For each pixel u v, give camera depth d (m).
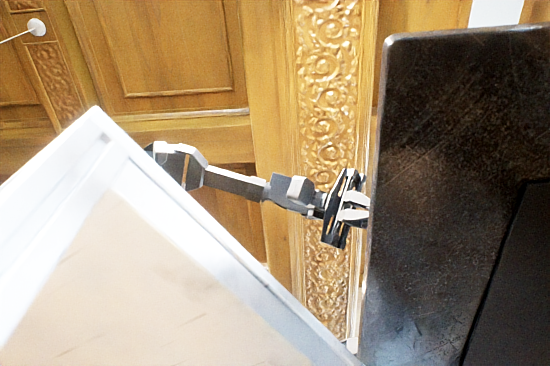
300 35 2.051
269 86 2.308
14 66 2.618
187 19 2.400
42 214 0.202
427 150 0.401
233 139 2.640
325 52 2.102
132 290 0.360
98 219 0.261
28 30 2.191
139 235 0.268
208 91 2.648
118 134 0.275
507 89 0.361
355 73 2.154
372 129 2.379
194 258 0.281
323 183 2.593
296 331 0.353
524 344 0.573
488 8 2.060
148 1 2.351
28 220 0.193
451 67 0.352
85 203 0.220
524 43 0.337
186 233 0.288
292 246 2.968
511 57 0.344
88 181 0.230
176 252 0.276
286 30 2.036
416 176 0.420
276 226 2.933
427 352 0.605
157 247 0.274
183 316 0.379
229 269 0.312
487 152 0.400
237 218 3.300
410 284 0.518
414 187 0.428
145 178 0.280
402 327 0.571
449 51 0.344
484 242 0.470
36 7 2.209
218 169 0.807
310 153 2.464
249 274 0.334
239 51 2.498
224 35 2.433
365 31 2.027
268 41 2.160
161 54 2.530
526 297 0.514
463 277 0.506
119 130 0.279
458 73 0.354
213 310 0.312
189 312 0.375
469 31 0.339
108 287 0.359
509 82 0.357
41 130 2.783
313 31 2.041
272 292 0.354
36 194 0.196
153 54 2.533
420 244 0.476
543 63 0.346
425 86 0.363
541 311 0.529
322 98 2.253
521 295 0.513
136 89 2.675
